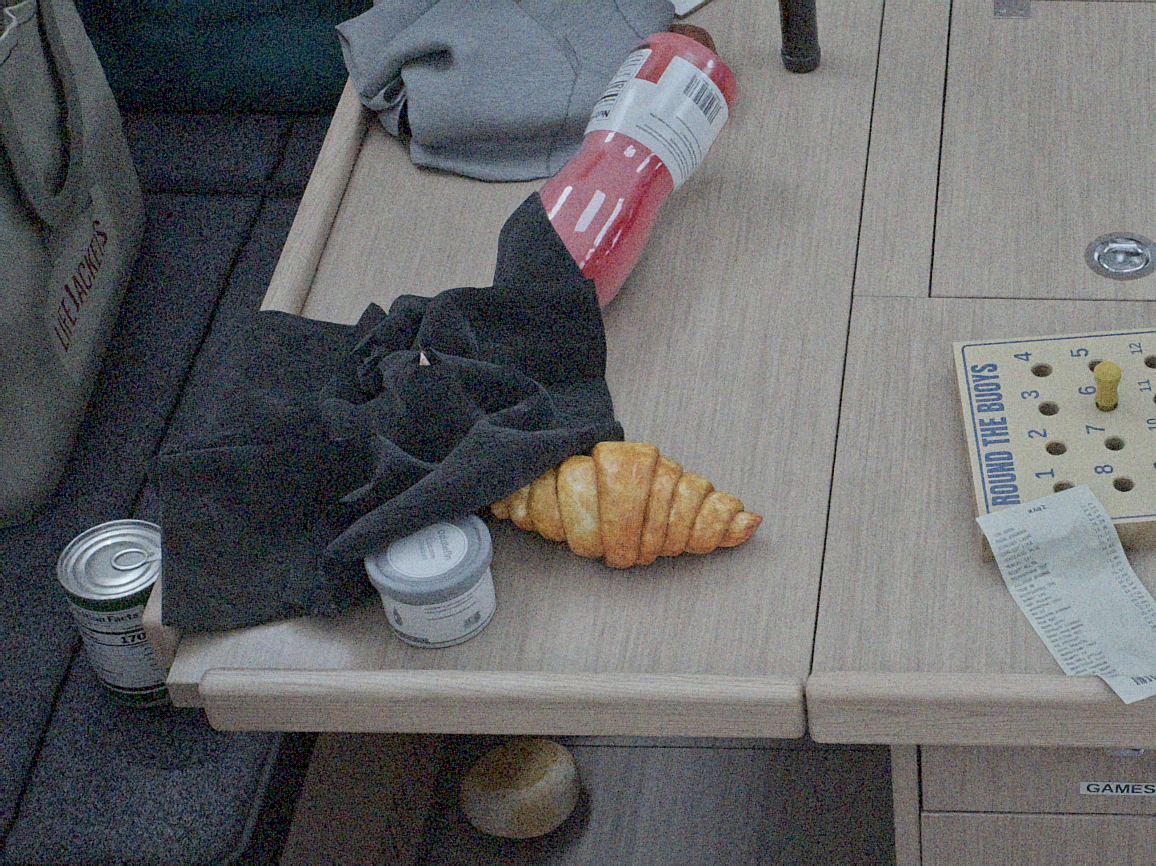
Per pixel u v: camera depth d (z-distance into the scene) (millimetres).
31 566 1794
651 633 1404
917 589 1430
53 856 1626
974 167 1727
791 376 1565
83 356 1913
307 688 1352
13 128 1740
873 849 2190
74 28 1930
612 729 1368
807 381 1562
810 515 1474
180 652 1393
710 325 1601
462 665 1386
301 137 2196
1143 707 1347
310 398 1538
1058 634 1404
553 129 1719
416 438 1444
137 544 1667
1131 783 1487
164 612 1385
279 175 2159
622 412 1540
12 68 1755
